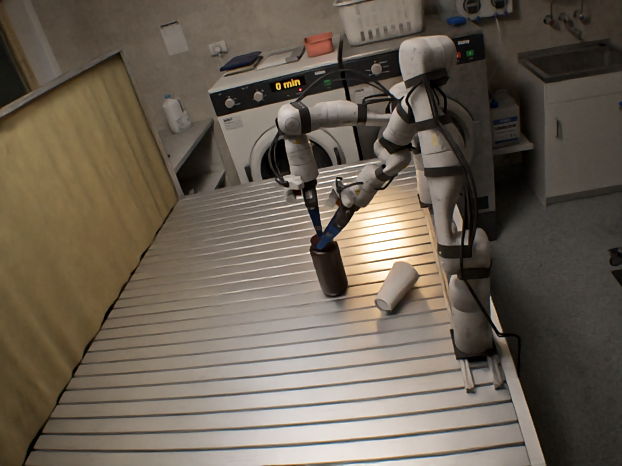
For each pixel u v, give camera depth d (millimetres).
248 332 1437
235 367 1322
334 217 1409
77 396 1365
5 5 2377
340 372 1214
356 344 1284
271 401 1187
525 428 944
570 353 1972
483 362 1120
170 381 1334
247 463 1045
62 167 1603
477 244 967
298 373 1259
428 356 1188
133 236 2000
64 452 1183
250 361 1331
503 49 2896
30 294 1351
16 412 1209
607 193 2882
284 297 1541
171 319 1588
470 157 2461
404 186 1967
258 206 2149
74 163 1669
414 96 949
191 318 1569
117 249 1859
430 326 1281
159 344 1491
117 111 2015
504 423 973
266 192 2253
